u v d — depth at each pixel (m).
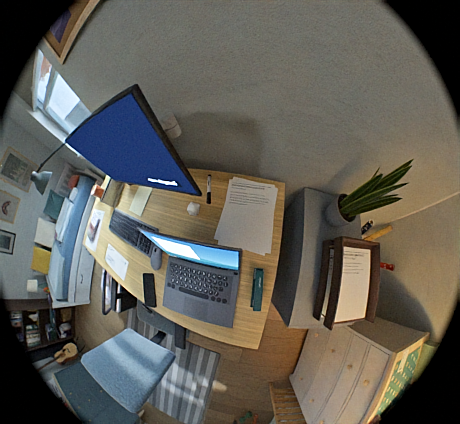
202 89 0.279
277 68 0.189
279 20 0.095
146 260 0.485
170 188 0.383
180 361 0.799
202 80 0.253
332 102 0.204
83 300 0.919
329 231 0.475
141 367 0.275
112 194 0.591
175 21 0.109
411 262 0.269
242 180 0.558
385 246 0.531
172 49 0.170
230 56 0.187
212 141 0.477
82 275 0.993
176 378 0.707
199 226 0.512
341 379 0.223
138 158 0.244
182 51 0.177
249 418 0.437
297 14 0.074
